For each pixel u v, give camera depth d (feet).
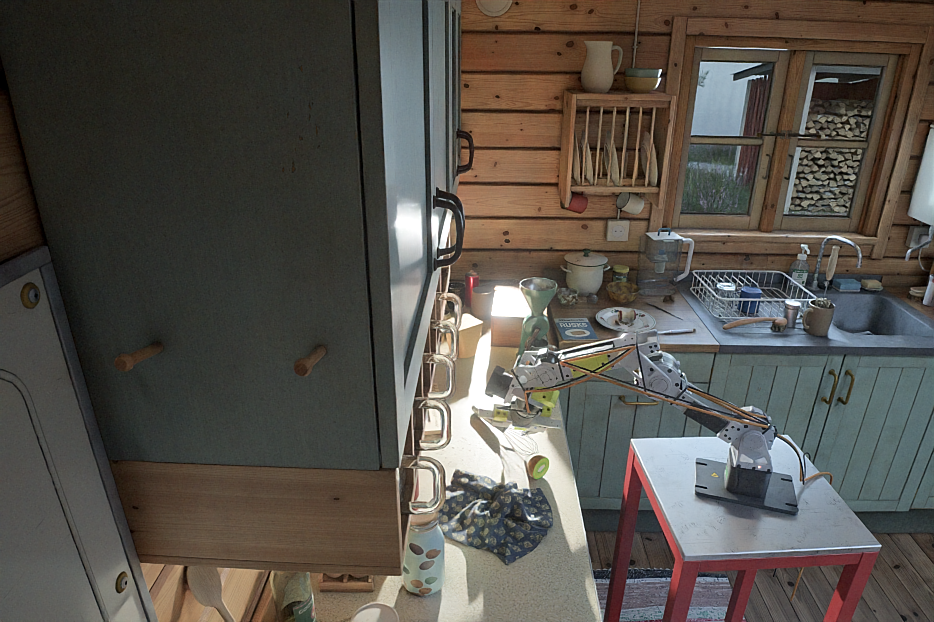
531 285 6.197
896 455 7.168
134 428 1.899
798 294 7.914
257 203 1.588
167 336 1.759
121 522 1.948
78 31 1.429
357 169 1.542
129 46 1.440
